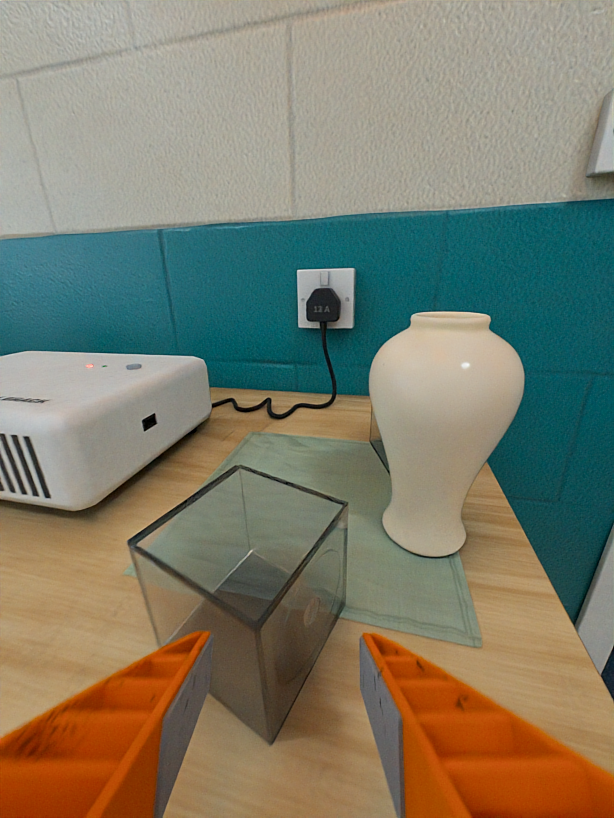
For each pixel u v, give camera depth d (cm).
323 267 51.2
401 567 22.7
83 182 55.3
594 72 37.3
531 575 22.0
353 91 42.8
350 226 48.3
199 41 44.8
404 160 44.1
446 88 40.6
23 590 21.7
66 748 6.6
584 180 40.6
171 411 35.9
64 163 54.9
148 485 32.7
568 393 49.3
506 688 16.0
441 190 44.3
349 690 16.1
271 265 52.9
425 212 45.6
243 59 44.4
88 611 20.2
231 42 44.0
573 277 44.3
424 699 8.1
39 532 26.8
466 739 6.9
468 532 25.8
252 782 13.2
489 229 44.6
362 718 15.0
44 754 6.5
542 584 21.3
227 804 12.6
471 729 6.9
